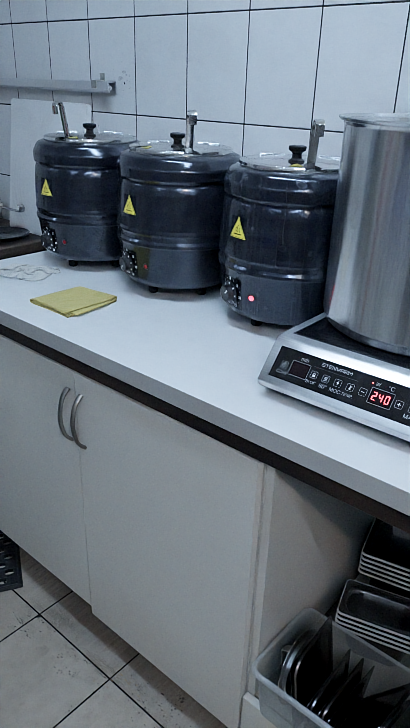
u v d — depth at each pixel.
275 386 1.016
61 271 1.690
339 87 1.328
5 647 1.614
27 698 1.484
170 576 1.289
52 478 1.513
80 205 1.579
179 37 1.568
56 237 1.648
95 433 1.309
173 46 1.589
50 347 1.325
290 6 1.345
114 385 1.209
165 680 1.539
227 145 1.573
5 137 2.214
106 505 1.374
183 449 1.123
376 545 1.447
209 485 1.106
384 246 0.918
